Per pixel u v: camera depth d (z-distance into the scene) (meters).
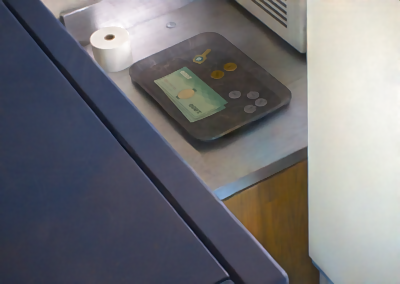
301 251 1.783
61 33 0.584
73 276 0.427
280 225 1.698
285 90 1.707
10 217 0.461
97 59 1.818
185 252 0.432
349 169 1.313
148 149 0.491
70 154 0.494
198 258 0.428
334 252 1.477
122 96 0.528
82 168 0.484
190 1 1.990
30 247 0.444
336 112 1.281
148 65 1.822
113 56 1.800
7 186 0.479
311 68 1.298
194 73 1.793
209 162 1.598
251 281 0.415
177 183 0.469
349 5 1.137
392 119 1.151
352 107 1.233
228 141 1.636
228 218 0.446
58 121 0.516
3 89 0.544
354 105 1.226
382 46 1.105
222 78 1.772
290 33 1.796
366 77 1.169
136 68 1.810
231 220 0.445
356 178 1.304
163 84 1.769
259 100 1.707
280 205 1.663
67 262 0.434
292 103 1.701
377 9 1.084
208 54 1.837
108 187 0.471
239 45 1.858
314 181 1.440
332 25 1.195
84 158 0.490
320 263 1.549
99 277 0.425
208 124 1.671
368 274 1.393
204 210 0.452
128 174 0.477
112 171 0.480
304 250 1.787
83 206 0.462
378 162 1.227
